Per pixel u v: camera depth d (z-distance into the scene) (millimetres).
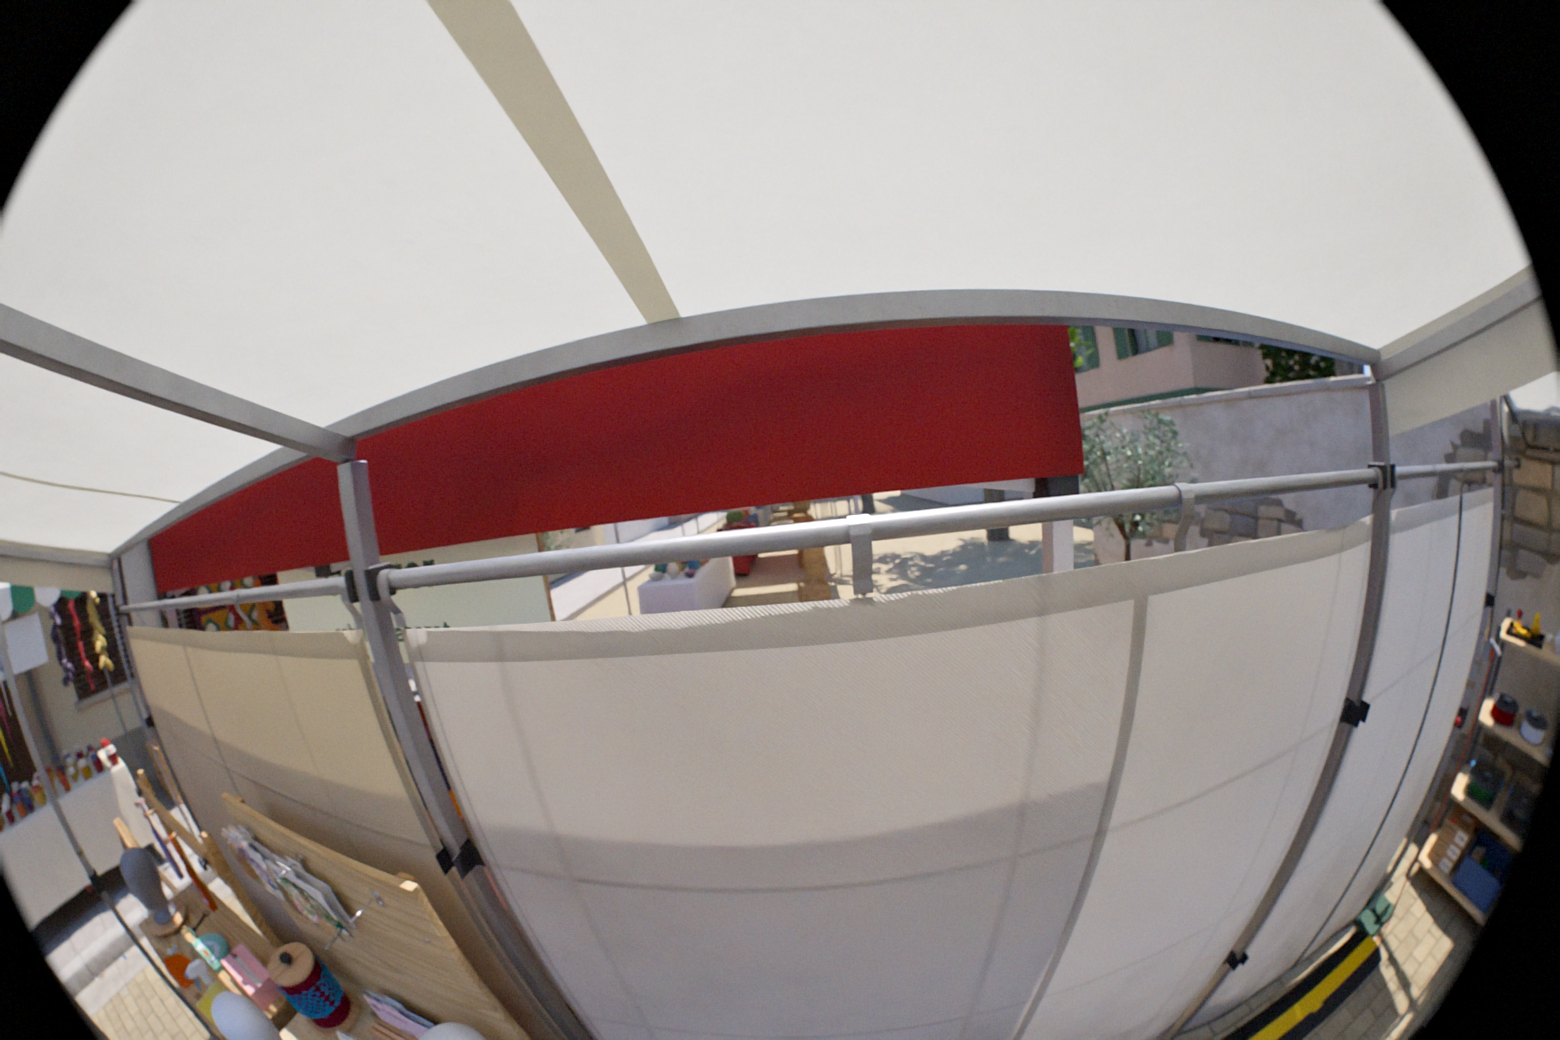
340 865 512
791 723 491
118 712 1382
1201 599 431
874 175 262
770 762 499
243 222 155
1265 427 2028
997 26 131
